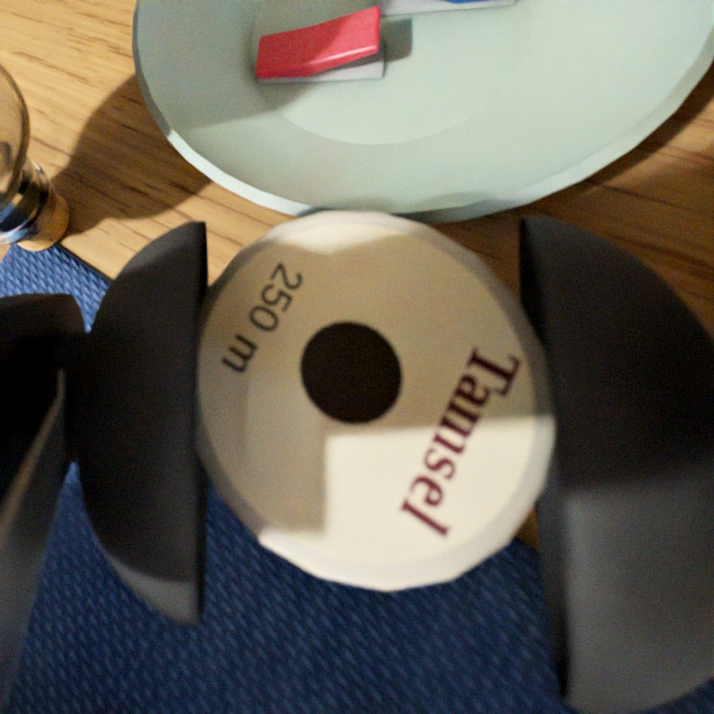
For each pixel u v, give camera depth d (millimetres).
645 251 79
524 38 92
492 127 83
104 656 82
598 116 71
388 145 92
